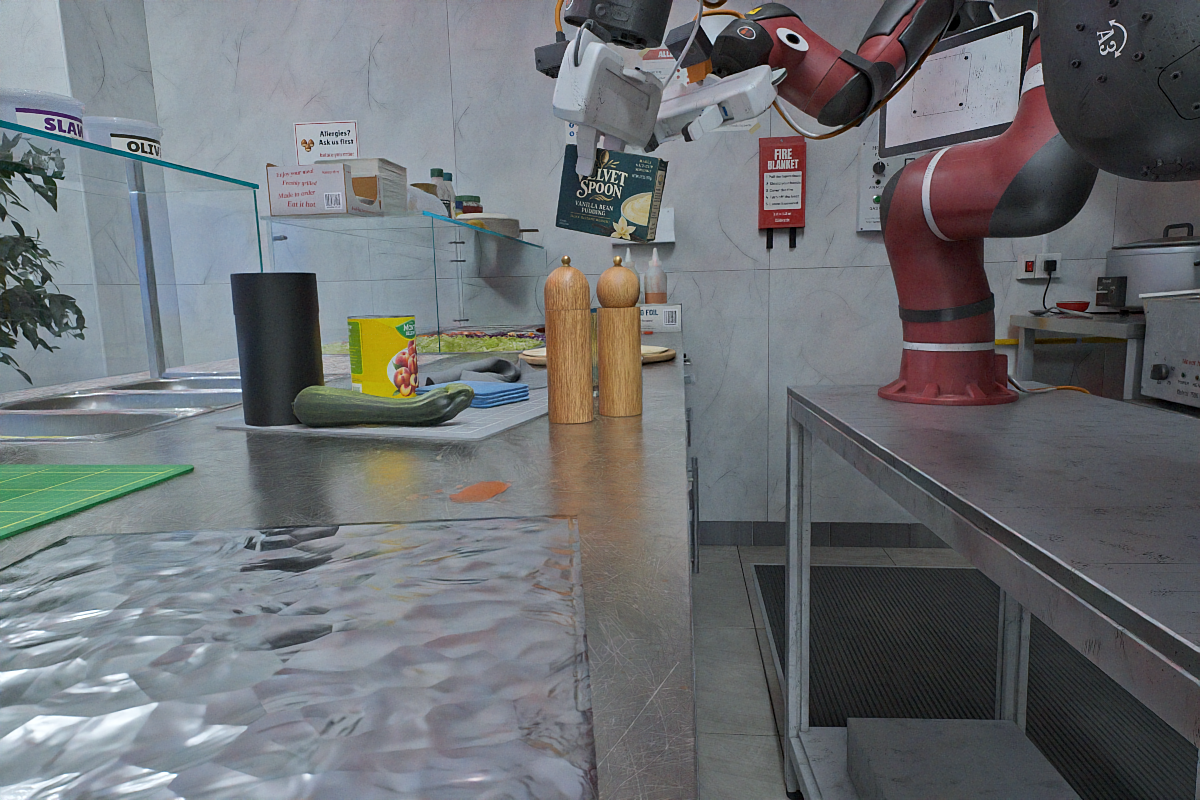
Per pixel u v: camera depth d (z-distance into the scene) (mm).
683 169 2879
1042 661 2088
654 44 802
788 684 1509
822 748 1466
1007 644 1475
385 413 723
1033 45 1025
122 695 251
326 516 448
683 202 2896
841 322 2899
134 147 1038
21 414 894
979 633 2257
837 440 1102
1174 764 1651
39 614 319
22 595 341
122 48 2889
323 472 560
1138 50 417
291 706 241
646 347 1445
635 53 2838
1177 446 860
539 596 321
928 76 1217
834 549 2989
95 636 296
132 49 2941
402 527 422
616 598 318
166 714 239
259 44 2980
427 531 413
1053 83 468
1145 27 413
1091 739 1737
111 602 329
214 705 243
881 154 1303
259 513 458
